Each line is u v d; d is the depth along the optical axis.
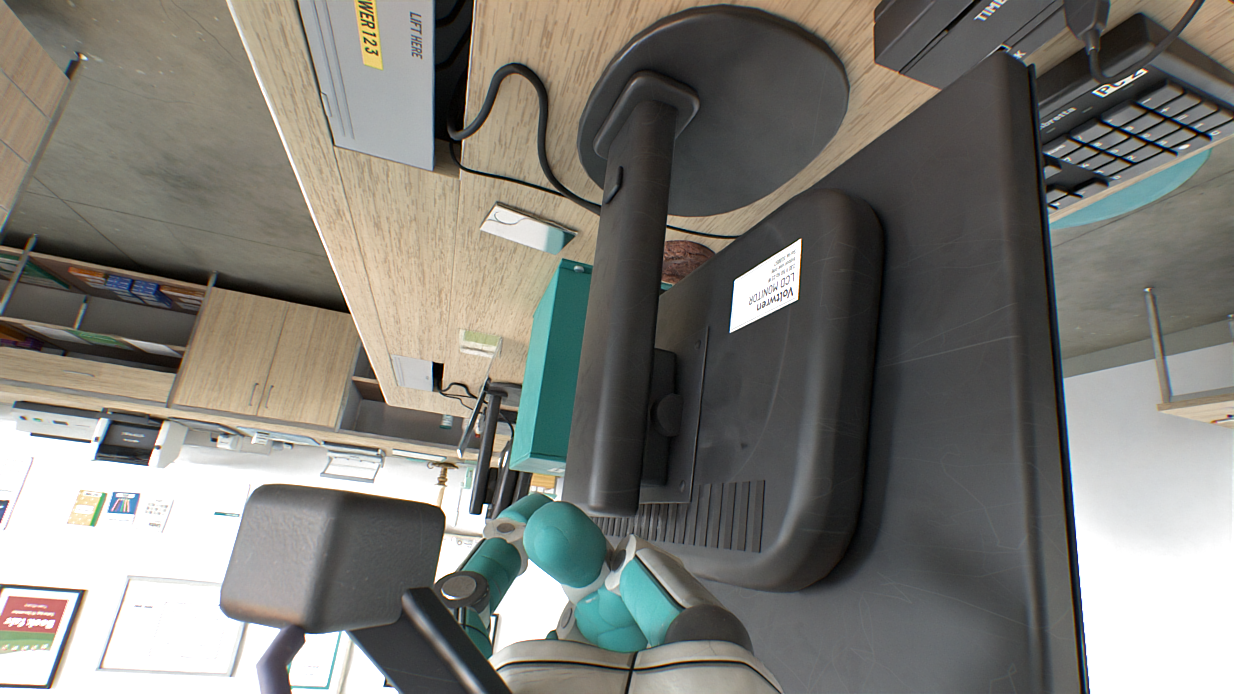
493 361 1.055
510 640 4.099
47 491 3.525
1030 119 0.246
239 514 3.788
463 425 4.011
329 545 0.072
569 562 0.164
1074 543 0.196
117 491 3.629
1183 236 2.081
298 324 3.545
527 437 0.710
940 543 0.218
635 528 0.390
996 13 0.301
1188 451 2.690
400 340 1.150
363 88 0.469
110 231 3.099
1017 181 0.231
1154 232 2.077
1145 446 2.859
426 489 4.174
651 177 0.395
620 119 0.435
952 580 0.210
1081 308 2.699
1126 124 0.384
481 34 0.404
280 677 0.065
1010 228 0.225
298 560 0.072
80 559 3.494
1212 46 0.351
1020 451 0.199
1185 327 2.766
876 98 0.419
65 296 3.798
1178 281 2.376
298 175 0.608
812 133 0.442
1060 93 0.368
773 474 0.267
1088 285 2.489
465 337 1.082
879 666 0.229
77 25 1.700
